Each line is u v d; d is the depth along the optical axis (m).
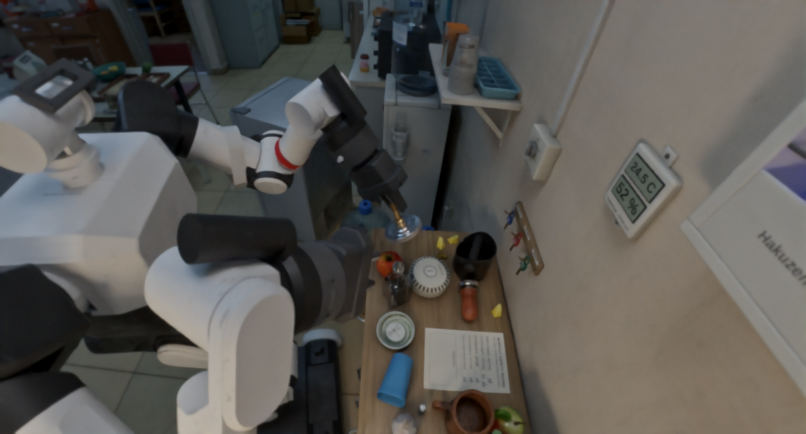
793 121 0.157
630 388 0.366
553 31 0.596
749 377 0.229
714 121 0.272
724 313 0.256
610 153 0.433
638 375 0.355
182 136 0.533
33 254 0.275
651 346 0.340
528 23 0.715
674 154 0.316
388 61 1.552
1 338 0.214
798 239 0.154
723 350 0.254
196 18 3.318
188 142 0.544
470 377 0.677
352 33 3.664
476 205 1.181
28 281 0.255
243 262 0.234
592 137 0.478
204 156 0.577
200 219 0.186
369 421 0.605
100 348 0.564
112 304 0.337
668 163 0.324
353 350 1.549
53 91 0.289
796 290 0.154
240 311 0.177
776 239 0.166
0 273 0.239
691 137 0.298
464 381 0.670
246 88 3.531
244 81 3.672
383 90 1.670
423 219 1.900
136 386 1.320
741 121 0.246
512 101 0.769
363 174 0.560
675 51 0.315
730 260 0.194
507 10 0.855
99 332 0.430
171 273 0.208
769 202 0.170
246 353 0.183
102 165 0.363
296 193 1.654
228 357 0.173
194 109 3.156
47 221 0.291
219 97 3.360
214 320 0.177
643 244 0.365
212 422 0.184
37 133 0.255
